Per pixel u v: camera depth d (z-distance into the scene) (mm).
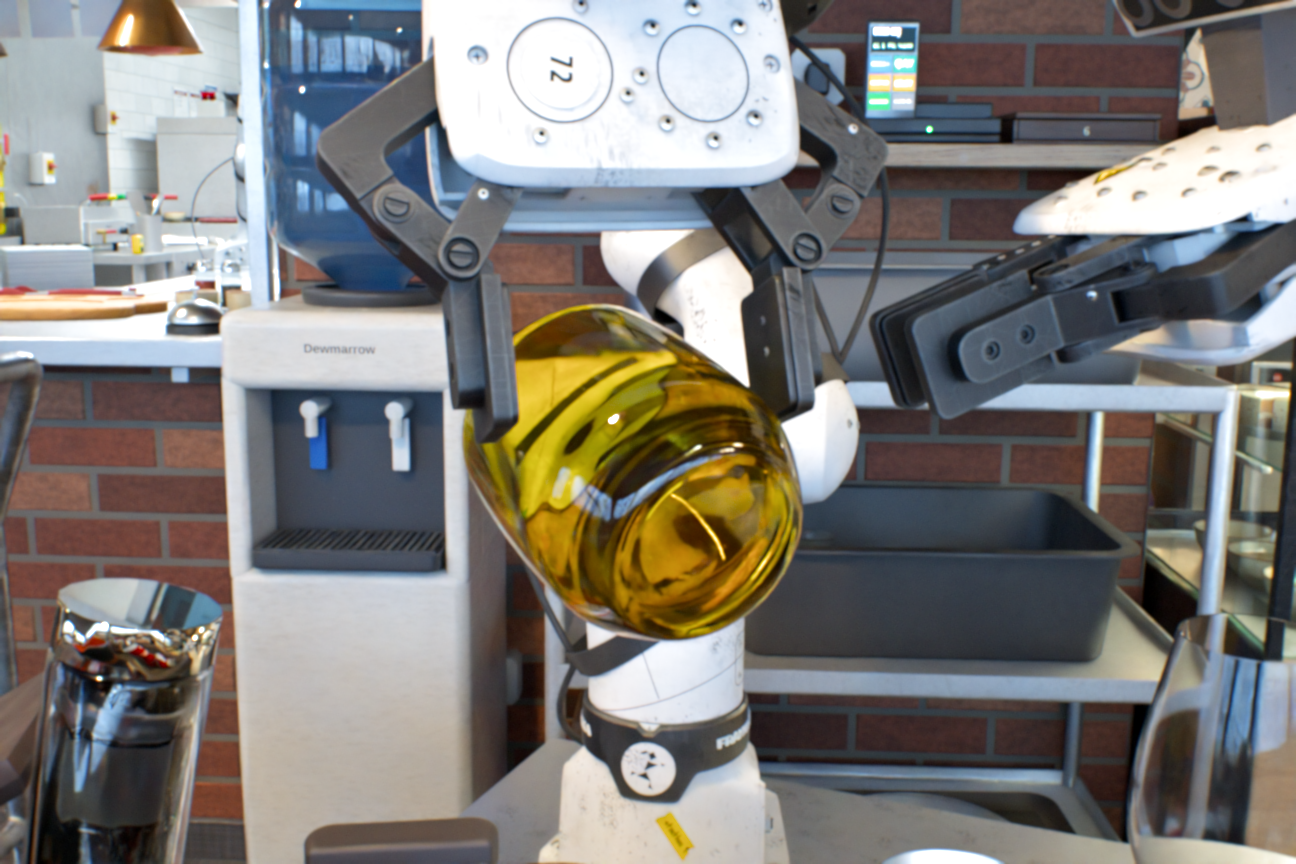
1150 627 1755
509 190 343
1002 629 1639
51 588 2151
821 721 2141
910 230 1998
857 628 1642
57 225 5526
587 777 920
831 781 2099
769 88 363
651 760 876
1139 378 1688
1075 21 1938
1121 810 2150
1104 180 424
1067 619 1633
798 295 360
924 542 1950
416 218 341
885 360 394
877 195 1994
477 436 354
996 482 2062
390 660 1685
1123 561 2075
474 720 1733
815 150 389
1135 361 1581
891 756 2149
